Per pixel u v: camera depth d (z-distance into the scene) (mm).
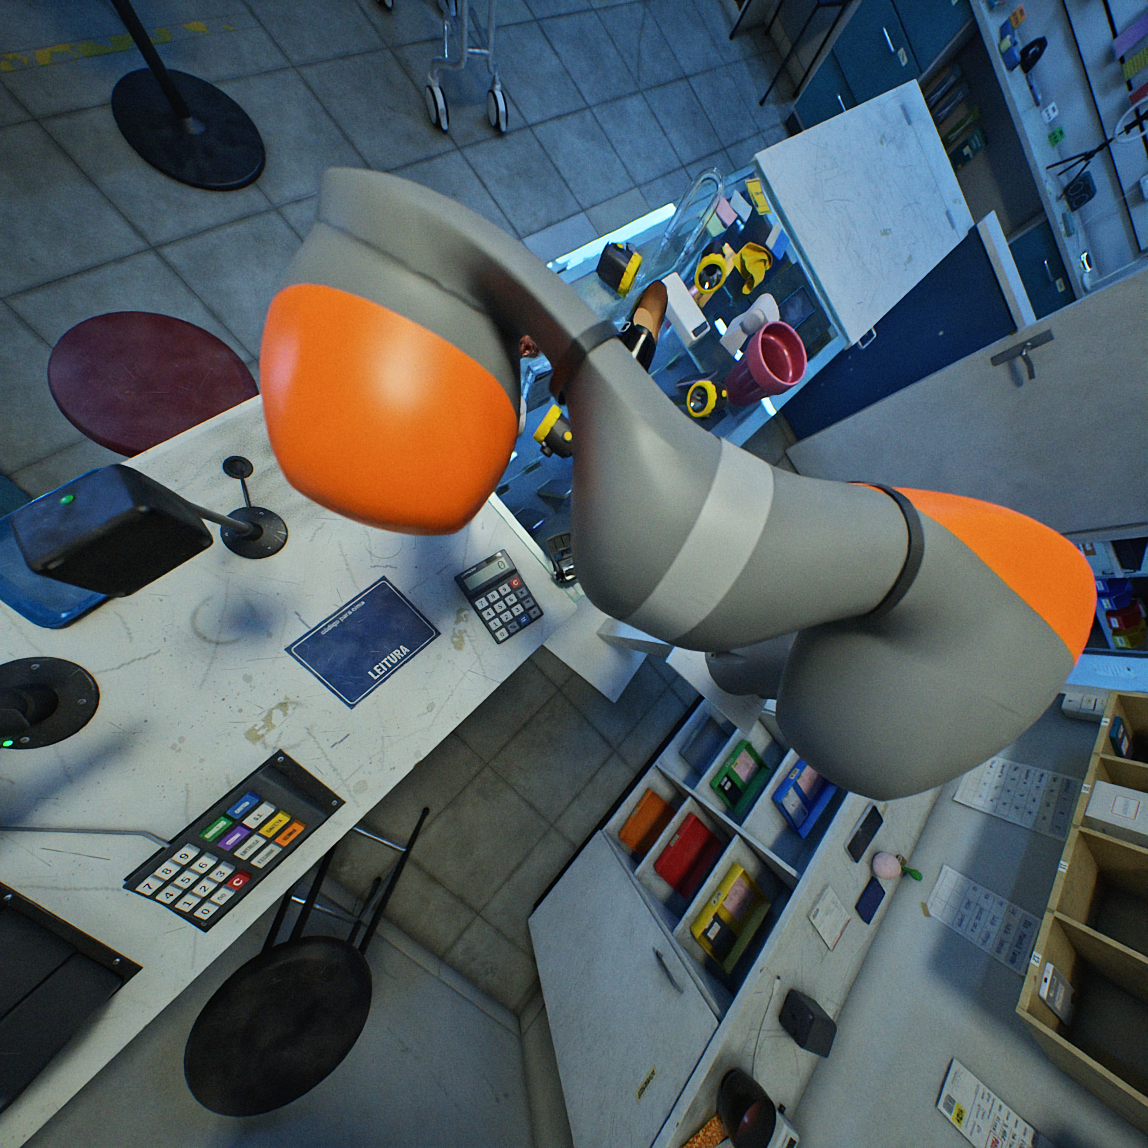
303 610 488
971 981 826
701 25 2127
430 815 1373
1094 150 1762
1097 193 1956
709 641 200
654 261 1906
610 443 163
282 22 1308
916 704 199
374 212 133
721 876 1113
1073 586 184
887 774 213
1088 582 189
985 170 2146
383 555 528
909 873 993
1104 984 714
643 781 1614
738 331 770
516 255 147
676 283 728
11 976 345
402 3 1474
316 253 139
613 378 157
